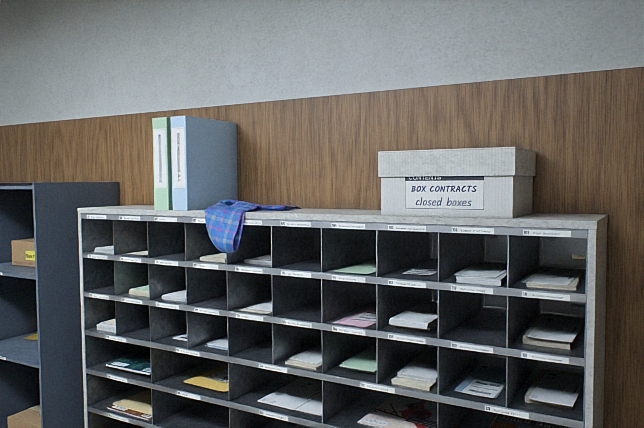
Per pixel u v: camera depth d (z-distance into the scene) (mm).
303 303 1831
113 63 2352
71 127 2504
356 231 1771
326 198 1889
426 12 1688
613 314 1484
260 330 1918
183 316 2078
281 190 1975
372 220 1512
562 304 1662
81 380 2241
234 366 1806
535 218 1346
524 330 1511
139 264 2112
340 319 1640
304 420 1652
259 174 2018
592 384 1268
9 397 2476
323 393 1620
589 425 1275
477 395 1432
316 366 1657
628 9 1431
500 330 1513
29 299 2544
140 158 2304
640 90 1427
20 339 2448
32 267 2302
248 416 1873
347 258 1724
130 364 2085
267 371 1958
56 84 2538
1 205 2428
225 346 1873
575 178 1512
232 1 2036
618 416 1491
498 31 1589
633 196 1447
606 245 1471
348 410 1711
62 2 2489
